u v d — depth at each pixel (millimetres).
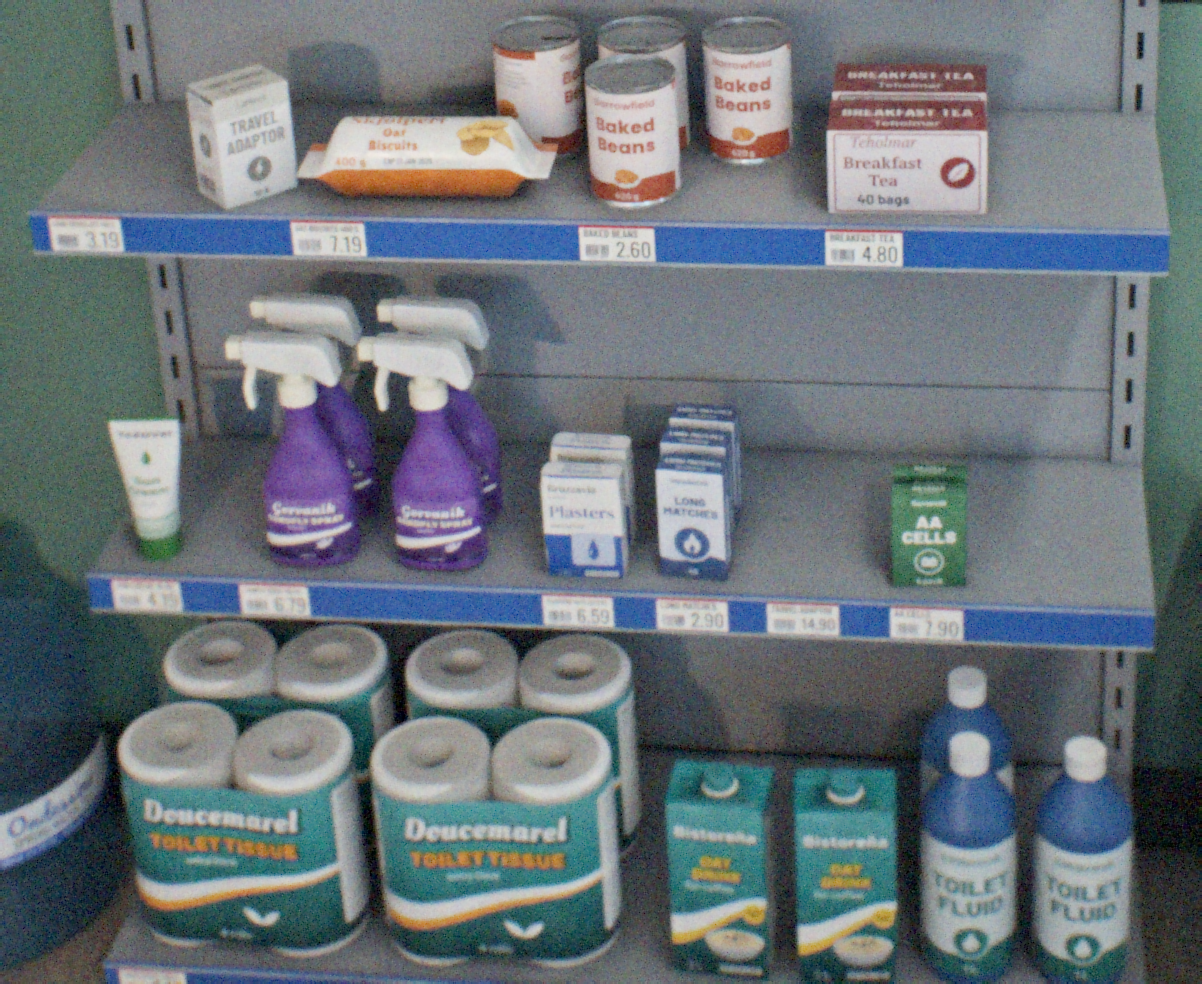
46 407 2475
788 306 2271
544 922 2173
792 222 1958
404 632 2465
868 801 2104
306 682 2280
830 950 2149
